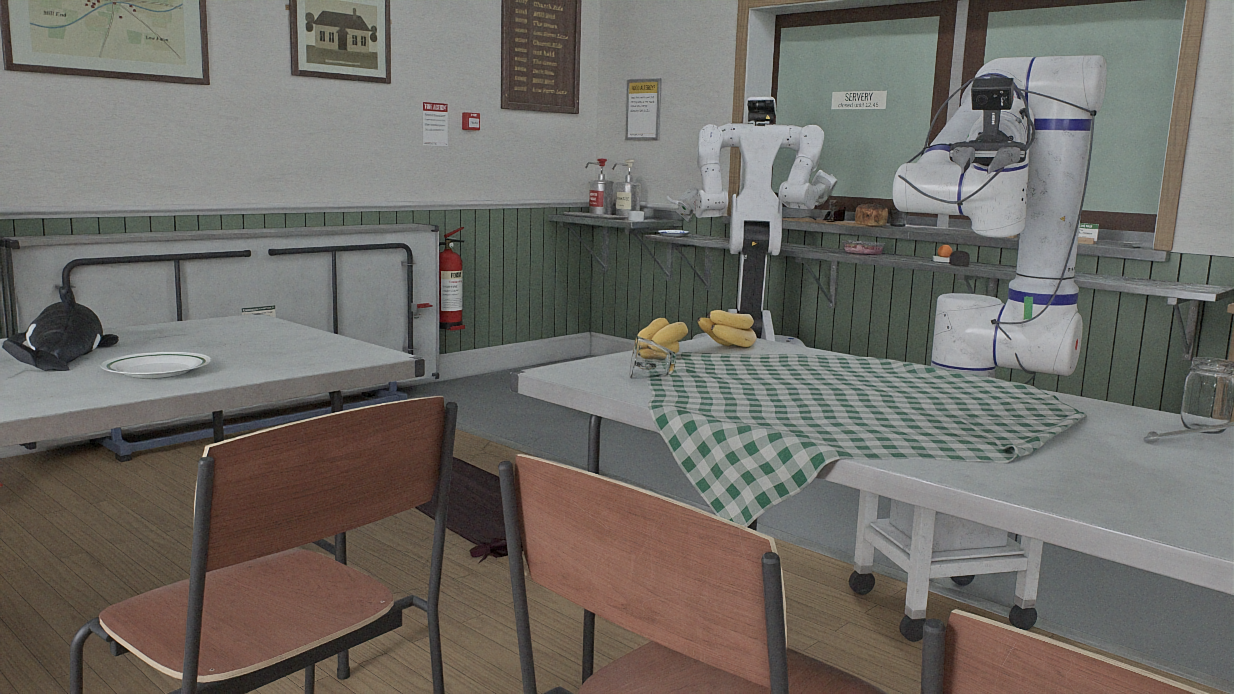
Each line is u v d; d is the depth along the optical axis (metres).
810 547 3.076
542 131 5.424
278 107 4.294
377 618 1.596
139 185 3.922
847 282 4.693
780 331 4.991
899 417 1.783
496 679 2.252
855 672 2.334
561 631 2.489
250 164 4.242
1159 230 3.732
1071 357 2.346
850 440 1.625
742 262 4.395
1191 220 3.669
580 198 5.715
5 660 2.267
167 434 4.056
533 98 5.321
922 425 1.733
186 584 1.682
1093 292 3.933
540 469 1.214
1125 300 3.853
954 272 3.928
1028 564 2.523
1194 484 1.455
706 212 4.384
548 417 4.504
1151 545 1.230
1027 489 1.408
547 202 5.493
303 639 1.502
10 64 3.517
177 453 3.813
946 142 2.051
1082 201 2.262
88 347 2.068
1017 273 2.396
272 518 1.341
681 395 1.896
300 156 4.404
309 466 1.360
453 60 4.924
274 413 4.425
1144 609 2.720
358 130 4.596
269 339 2.318
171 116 3.971
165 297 3.855
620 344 5.761
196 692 1.383
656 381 2.005
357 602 1.631
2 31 3.485
